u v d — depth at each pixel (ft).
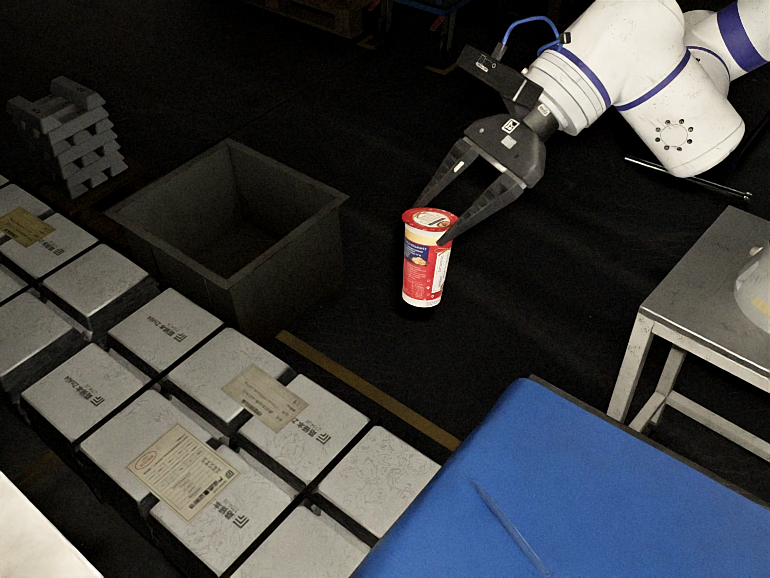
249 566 4.454
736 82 9.834
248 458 5.192
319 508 4.907
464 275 7.682
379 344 7.035
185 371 5.580
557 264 7.751
